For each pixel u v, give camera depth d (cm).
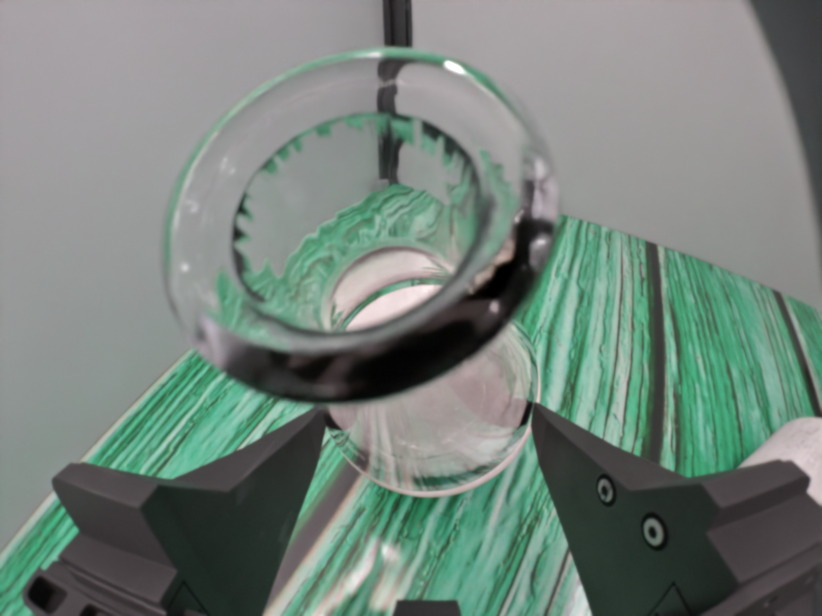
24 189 14.4
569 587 16.6
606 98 36.0
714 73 26.9
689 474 20.7
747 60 23.7
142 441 24.0
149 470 22.2
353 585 17.5
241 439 24.9
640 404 25.9
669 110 32.6
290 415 26.7
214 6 21.0
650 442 23.3
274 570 7.8
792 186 27.9
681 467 21.3
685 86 29.8
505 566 18.1
